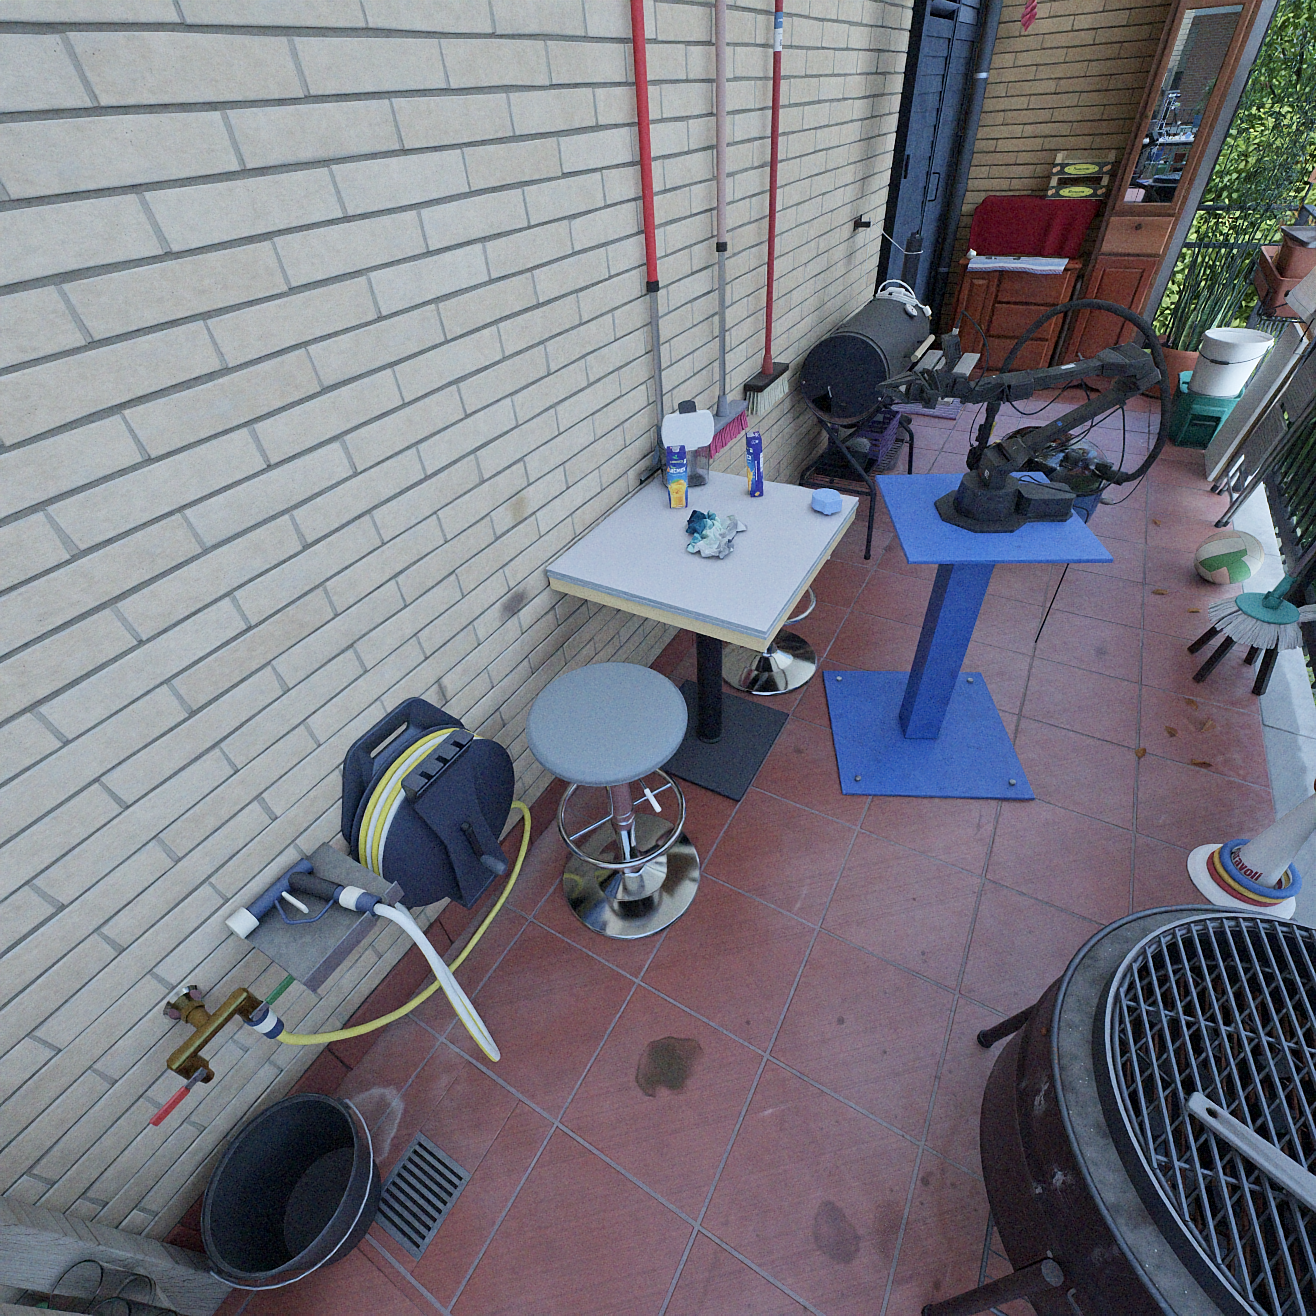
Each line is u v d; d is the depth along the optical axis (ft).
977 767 6.342
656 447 5.879
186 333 2.541
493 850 4.773
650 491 5.850
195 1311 3.634
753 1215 3.945
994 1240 3.777
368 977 4.620
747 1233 3.883
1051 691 7.099
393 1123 4.445
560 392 4.591
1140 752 6.365
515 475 4.440
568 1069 4.627
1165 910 3.010
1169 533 9.294
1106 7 10.965
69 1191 3.130
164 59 2.239
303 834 3.766
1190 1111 2.266
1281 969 3.097
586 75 3.936
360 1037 4.683
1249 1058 2.386
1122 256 12.029
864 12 7.149
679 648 7.753
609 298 4.757
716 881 5.663
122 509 2.528
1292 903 5.073
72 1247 2.872
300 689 3.461
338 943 3.296
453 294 3.590
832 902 5.440
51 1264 2.807
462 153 3.372
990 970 4.934
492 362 3.965
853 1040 4.639
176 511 2.710
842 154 7.791
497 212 3.665
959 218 13.480
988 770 6.305
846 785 6.292
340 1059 4.610
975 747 6.532
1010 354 8.756
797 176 6.882
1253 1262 2.986
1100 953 2.880
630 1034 4.775
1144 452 11.272
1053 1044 2.627
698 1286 3.721
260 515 3.006
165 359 2.506
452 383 3.764
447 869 4.458
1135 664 7.324
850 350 7.850
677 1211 3.989
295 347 2.936
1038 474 5.557
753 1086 4.471
